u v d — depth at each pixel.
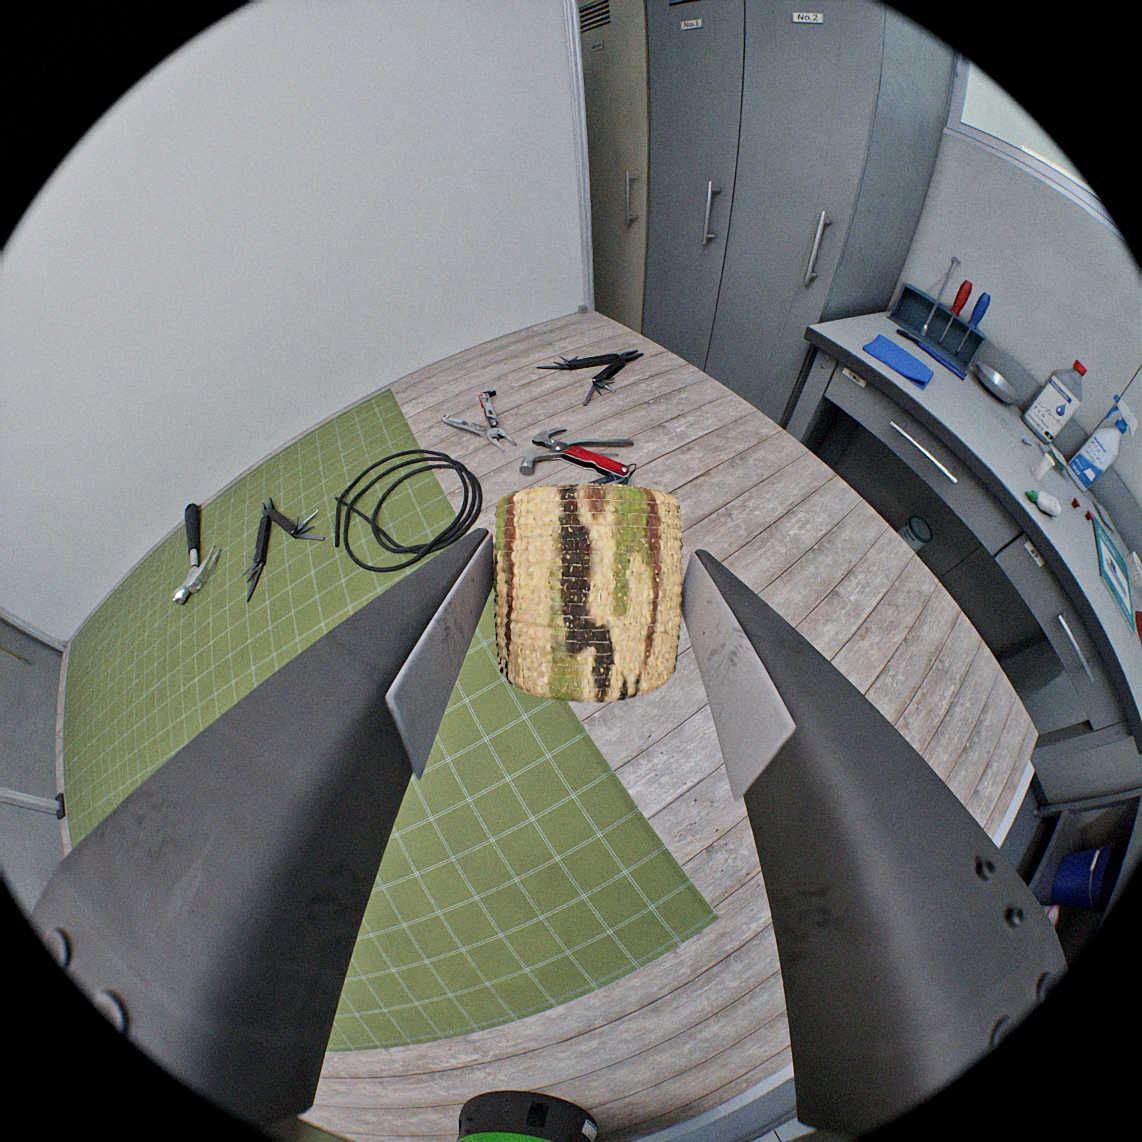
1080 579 0.230
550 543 0.077
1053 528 0.283
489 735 0.351
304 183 0.303
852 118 0.210
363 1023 0.167
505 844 0.294
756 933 0.222
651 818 0.300
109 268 0.166
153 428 0.415
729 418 0.566
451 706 0.368
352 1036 0.152
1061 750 0.267
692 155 0.524
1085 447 0.276
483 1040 0.172
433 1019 0.183
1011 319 0.365
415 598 0.061
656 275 0.912
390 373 0.690
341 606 0.437
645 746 0.336
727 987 0.192
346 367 0.621
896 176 0.298
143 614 0.457
